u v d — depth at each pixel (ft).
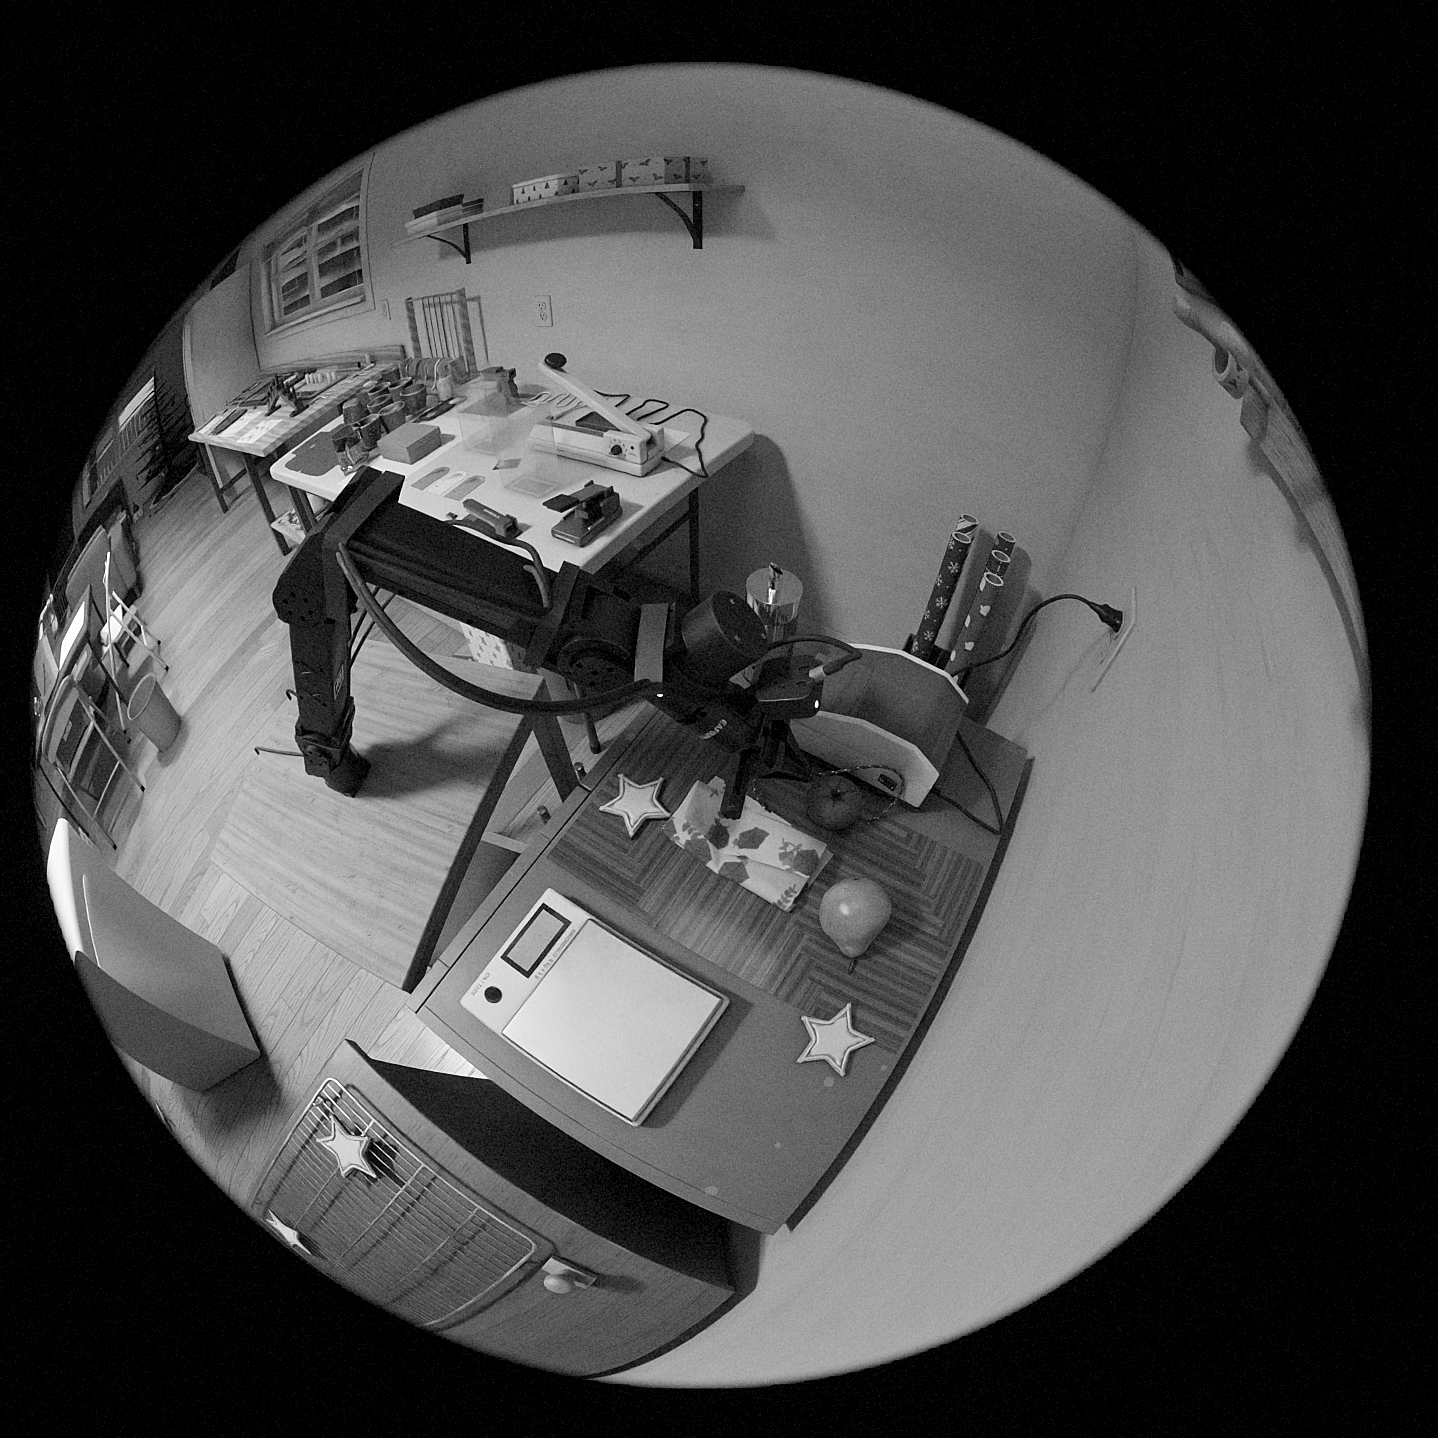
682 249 3.344
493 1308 0.821
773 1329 0.652
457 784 2.221
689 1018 1.623
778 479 4.785
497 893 1.968
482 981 1.690
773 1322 0.699
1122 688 1.460
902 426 3.763
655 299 3.867
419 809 2.153
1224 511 0.830
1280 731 0.488
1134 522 1.782
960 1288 0.379
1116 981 0.748
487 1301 0.843
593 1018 1.617
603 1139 1.473
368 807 2.150
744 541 5.550
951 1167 0.836
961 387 3.235
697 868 2.026
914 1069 1.581
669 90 1.683
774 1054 1.652
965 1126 0.940
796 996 1.762
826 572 5.280
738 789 1.739
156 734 5.063
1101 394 2.561
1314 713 0.376
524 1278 0.961
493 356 5.174
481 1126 1.681
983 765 2.250
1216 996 0.411
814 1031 1.669
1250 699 0.624
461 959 1.814
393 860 2.024
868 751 2.014
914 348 3.199
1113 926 0.885
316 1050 3.595
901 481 4.137
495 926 1.892
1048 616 3.524
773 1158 1.434
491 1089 2.395
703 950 1.859
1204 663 0.879
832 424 4.085
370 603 1.040
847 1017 1.685
